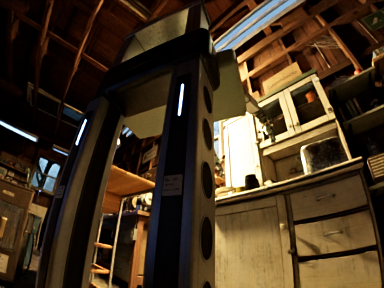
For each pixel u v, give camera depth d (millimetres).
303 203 826
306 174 903
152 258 233
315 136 1171
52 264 297
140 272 1818
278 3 1234
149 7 2961
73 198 388
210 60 468
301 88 1464
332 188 744
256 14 1296
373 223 563
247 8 2671
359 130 1101
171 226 244
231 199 1122
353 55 1378
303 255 727
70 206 375
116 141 568
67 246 343
